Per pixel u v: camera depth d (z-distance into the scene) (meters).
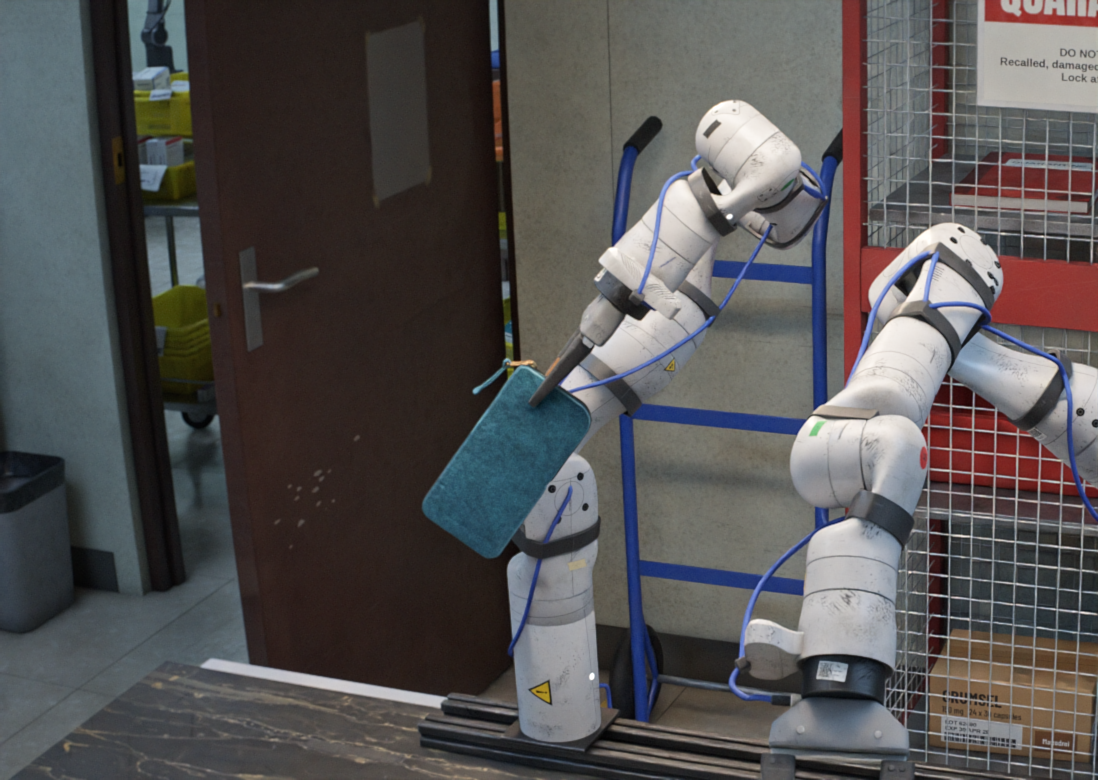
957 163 3.433
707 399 3.841
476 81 3.702
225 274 2.971
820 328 3.417
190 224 7.856
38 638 4.211
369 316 3.418
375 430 3.480
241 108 2.955
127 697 2.394
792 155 1.966
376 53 3.331
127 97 4.092
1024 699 3.485
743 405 3.824
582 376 2.200
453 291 3.712
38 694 3.958
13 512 4.126
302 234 3.174
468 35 3.648
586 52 3.669
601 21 3.640
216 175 2.915
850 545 1.547
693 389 3.842
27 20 4.003
